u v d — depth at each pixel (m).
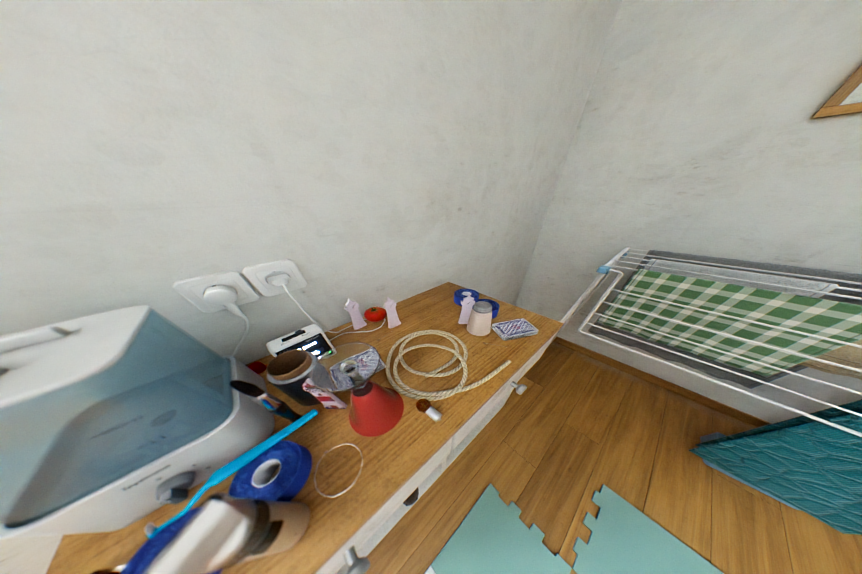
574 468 0.758
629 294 0.616
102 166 0.222
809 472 0.524
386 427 0.296
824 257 0.568
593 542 0.597
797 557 0.561
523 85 0.521
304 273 0.416
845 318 0.391
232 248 0.325
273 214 0.335
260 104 0.268
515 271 1.137
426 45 0.349
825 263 0.572
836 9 0.424
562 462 0.776
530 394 1.031
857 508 0.499
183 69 0.222
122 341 0.179
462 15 0.360
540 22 0.461
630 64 0.628
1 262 0.214
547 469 0.759
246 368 0.344
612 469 0.750
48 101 0.189
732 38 0.508
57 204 0.217
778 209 0.580
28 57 0.176
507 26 0.419
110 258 0.256
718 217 0.658
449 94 0.415
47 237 0.223
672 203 0.711
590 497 0.687
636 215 0.789
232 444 0.248
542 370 1.158
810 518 0.623
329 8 0.264
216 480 0.219
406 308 0.602
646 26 0.579
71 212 0.224
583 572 0.552
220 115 0.253
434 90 0.394
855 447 0.450
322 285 0.454
